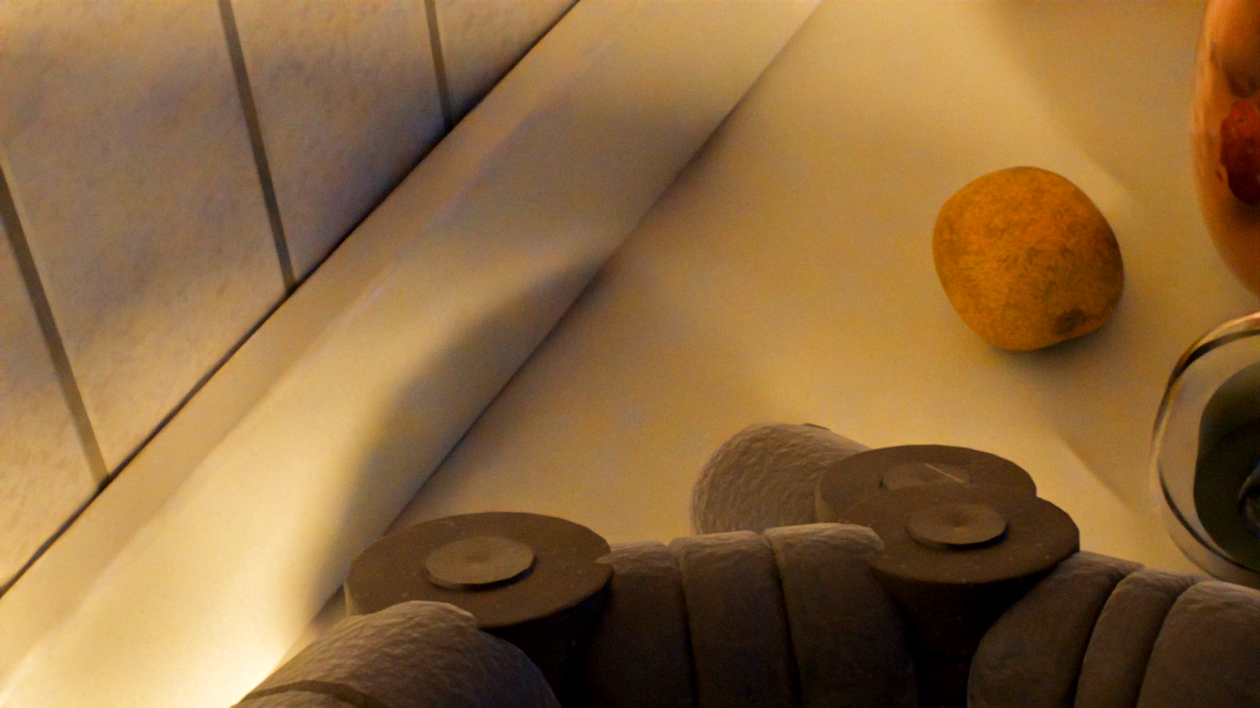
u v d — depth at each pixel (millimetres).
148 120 376
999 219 486
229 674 424
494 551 164
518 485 481
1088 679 152
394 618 152
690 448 487
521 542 166
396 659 145
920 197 555
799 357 508
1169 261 527
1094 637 153
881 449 219
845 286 528
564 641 155
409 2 448
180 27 376
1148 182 553
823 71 604
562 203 504
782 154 574
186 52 380
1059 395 491
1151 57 599
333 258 441
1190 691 147
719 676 156
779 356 509
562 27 506
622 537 466
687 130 563
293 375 414
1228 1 463
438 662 146
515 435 494
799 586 159
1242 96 462
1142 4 621
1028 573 157
